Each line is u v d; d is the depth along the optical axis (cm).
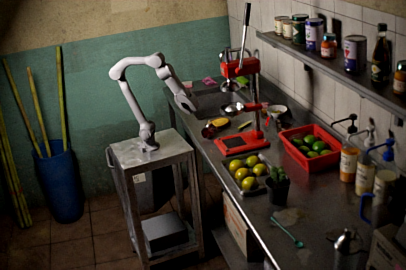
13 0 280.1
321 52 165.9
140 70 312.7
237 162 190.9
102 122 319.2
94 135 321.2
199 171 247.8
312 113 209.6
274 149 204.0
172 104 276.1
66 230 298.9
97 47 301.5
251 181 175.5
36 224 308.7
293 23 184.6
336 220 147.7
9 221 314.9
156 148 232.1
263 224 153.5
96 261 264.5
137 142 243.2
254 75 201.6
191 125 241.7
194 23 309.8
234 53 315.0
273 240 144.2
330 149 188.7
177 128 332.6
